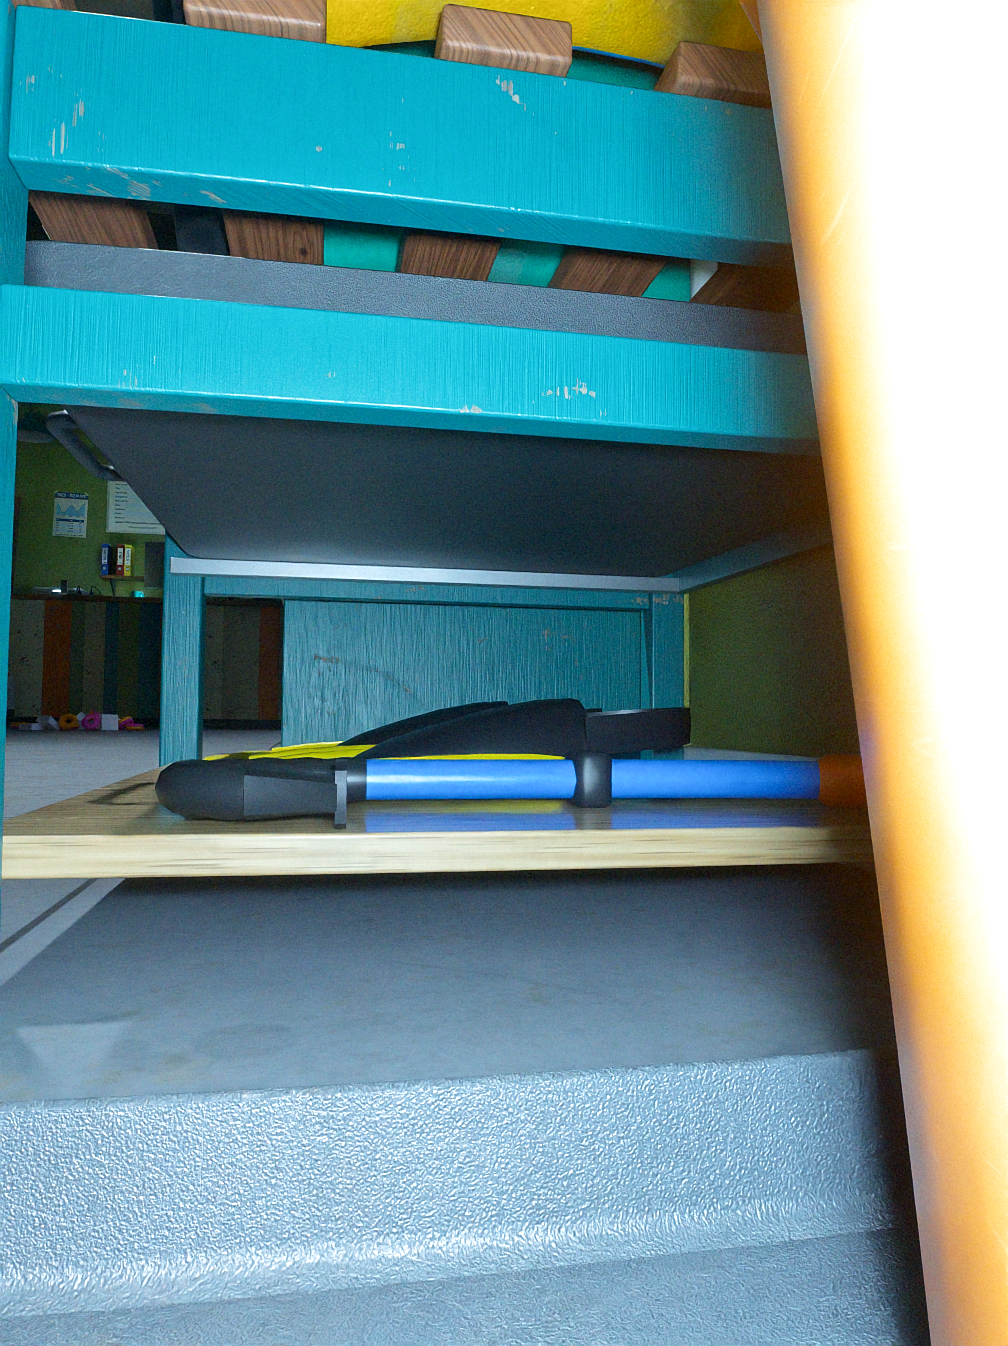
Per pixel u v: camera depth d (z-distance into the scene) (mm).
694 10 444
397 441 531
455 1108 197
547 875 683
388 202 382
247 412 380
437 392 378
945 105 69
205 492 659
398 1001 380
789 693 860
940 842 83
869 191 83
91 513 8596
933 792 84
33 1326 166
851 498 99
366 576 978
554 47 386
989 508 69
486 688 1152
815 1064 214
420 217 393
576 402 389
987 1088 78
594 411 391
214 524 772
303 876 666
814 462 563
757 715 922
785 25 102
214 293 404
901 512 84
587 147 395
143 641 6485
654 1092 205
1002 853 72
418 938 487
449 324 380
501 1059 317
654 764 527
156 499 682
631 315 439
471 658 1150
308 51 374
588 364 391
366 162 376
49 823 413
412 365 377
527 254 690
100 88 357
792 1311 174
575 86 395
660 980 414
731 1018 362
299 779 405
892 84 75
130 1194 182
